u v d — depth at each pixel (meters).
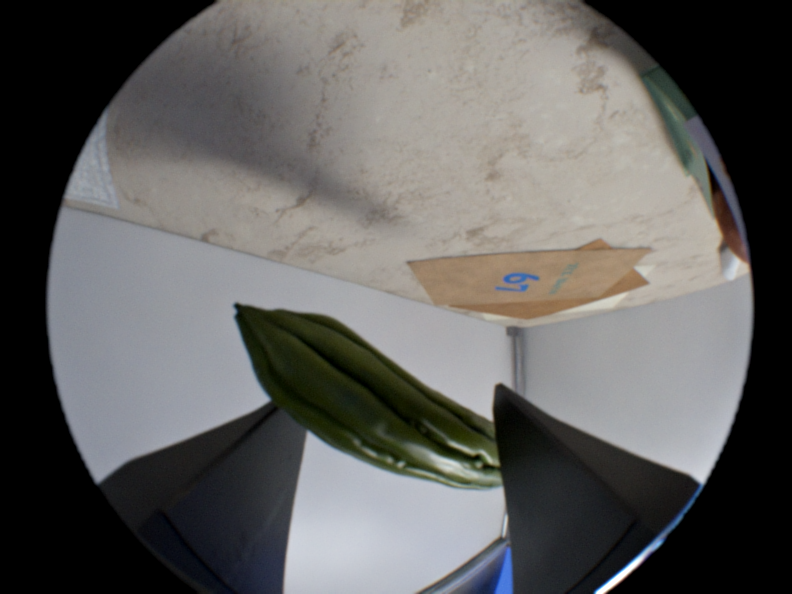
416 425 0.068
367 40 0.079
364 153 0.157
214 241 0.265
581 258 0.275
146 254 0.208
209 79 0.079
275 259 0.322
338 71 0.096
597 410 0.495
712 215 0.076
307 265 0.342
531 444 0.056
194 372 0.231
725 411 0.167
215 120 0.110
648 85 0.054
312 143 0.145
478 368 0.583
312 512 0.274
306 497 0.277
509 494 0.062
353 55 0.087
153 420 0.181
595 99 0.087
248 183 0.177
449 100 0.114
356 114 0.125
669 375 0.362
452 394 0.506
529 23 0.057
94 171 0.086
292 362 0.052
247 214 0.219
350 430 0.059
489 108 0.115
